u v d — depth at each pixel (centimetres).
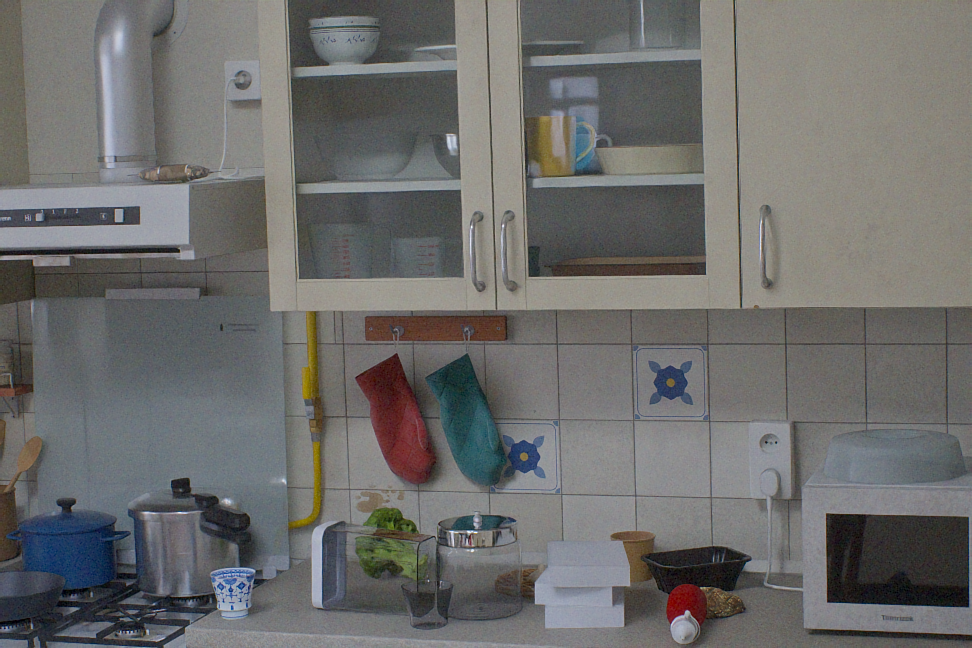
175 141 409.4
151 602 396.6
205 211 363.9
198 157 408.2
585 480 389.7
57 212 365.1
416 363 397.7
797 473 376.9
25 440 426.8
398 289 361.9
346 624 352.0
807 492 330.4
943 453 368.3
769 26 336.8
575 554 350.0
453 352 395.1
